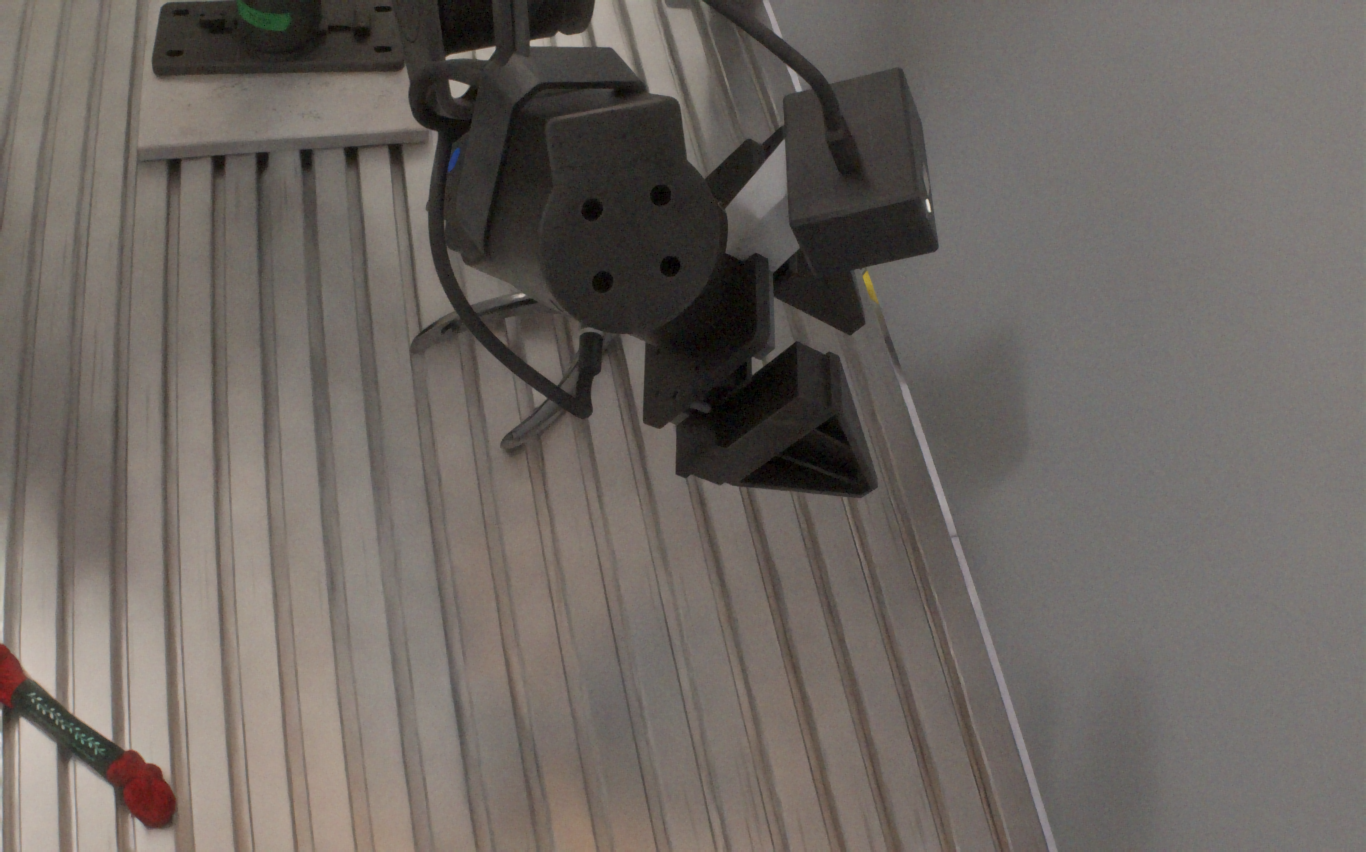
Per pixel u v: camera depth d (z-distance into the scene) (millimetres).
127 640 758
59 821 694
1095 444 713
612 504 860
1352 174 501
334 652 777
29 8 1040
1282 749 569
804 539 870
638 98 429
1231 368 592
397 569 813
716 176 573
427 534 828
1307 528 547
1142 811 685
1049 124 729
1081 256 711
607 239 429
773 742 790
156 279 898
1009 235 786
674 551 849
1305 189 530
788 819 765
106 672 745
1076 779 752
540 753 764
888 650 848
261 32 973
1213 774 622
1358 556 516
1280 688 570
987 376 829
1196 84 595
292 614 785
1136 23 636
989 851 772
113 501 810
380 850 718
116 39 1016
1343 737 528
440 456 859
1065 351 736
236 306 896
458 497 845
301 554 807
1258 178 560
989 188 804
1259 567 581
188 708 743
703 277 445
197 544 798
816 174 488
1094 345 706
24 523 785
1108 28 661
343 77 1005
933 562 873
